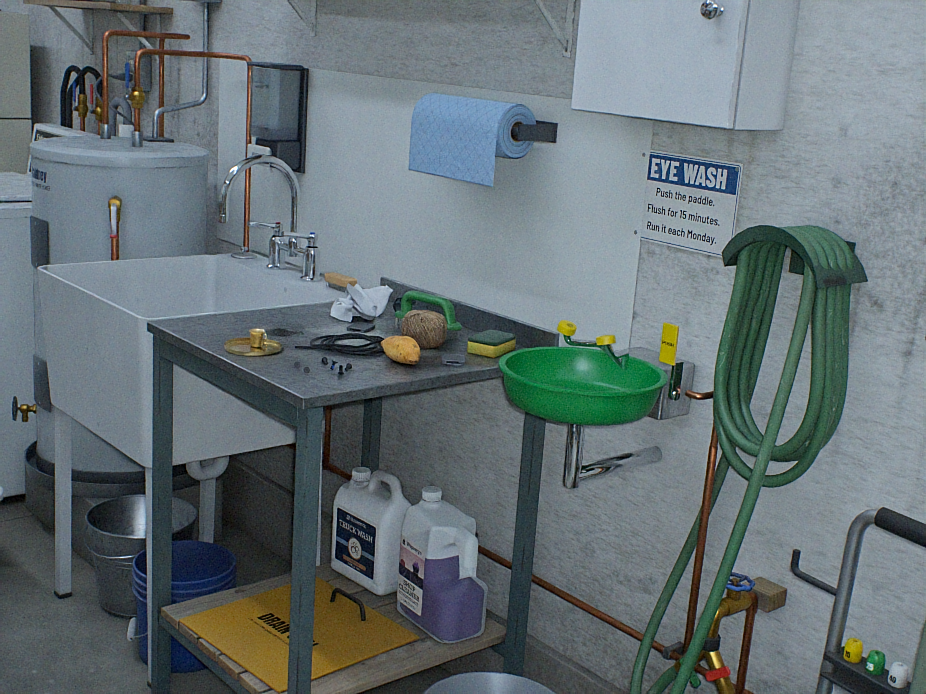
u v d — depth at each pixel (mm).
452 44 2658
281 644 2450
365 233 2982
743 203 2110
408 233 2849
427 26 2717
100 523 3122
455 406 2792
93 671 2779
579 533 2521
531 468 2438
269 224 3035
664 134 2228
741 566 2203
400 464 2985
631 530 2405
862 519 1771
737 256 1984
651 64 2041
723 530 2226
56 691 2687
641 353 2271
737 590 2035
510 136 2389
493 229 2616
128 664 2819
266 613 2574
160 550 2564
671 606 2346
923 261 1864
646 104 2060
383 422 3020
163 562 2576
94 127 4143
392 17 2810
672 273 2251
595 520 2480
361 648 2457
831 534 2047
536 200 2503
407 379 2173
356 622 2563
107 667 2800
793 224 2036
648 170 2263
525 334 2452
